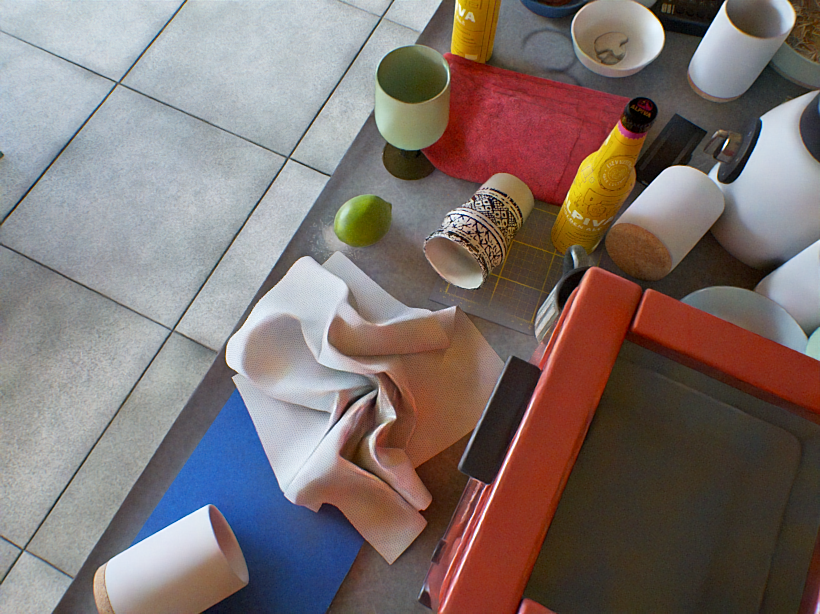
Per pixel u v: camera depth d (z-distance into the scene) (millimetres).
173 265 1760
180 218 1813
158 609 542
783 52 779
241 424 669
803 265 634
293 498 612
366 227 703
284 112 1947
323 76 1996
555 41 861
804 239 659
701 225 687
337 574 616
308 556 622
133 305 1717
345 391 650
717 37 756
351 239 710
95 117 1939
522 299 722
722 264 741
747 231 694
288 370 686
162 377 1645
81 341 1680
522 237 750
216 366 696
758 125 667
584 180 621
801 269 635
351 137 1914
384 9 2096
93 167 1874
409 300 725
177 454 662
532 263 738
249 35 2055
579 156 772
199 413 678
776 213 653
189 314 1708
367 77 1995
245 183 1856
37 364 1657
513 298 722
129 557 560
